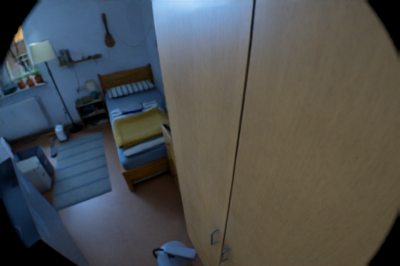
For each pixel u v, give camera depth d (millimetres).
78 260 1217
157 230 1774
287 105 236
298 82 211
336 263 227
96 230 1754
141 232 1755
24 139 2957
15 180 1132
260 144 312
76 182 2228
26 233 837
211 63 371
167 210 1947
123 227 1791
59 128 2776
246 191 408
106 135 3006
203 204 789
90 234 1717
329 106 185
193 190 874
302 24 181
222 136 429
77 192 2109
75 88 3020
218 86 375
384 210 155
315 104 200
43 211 1310
